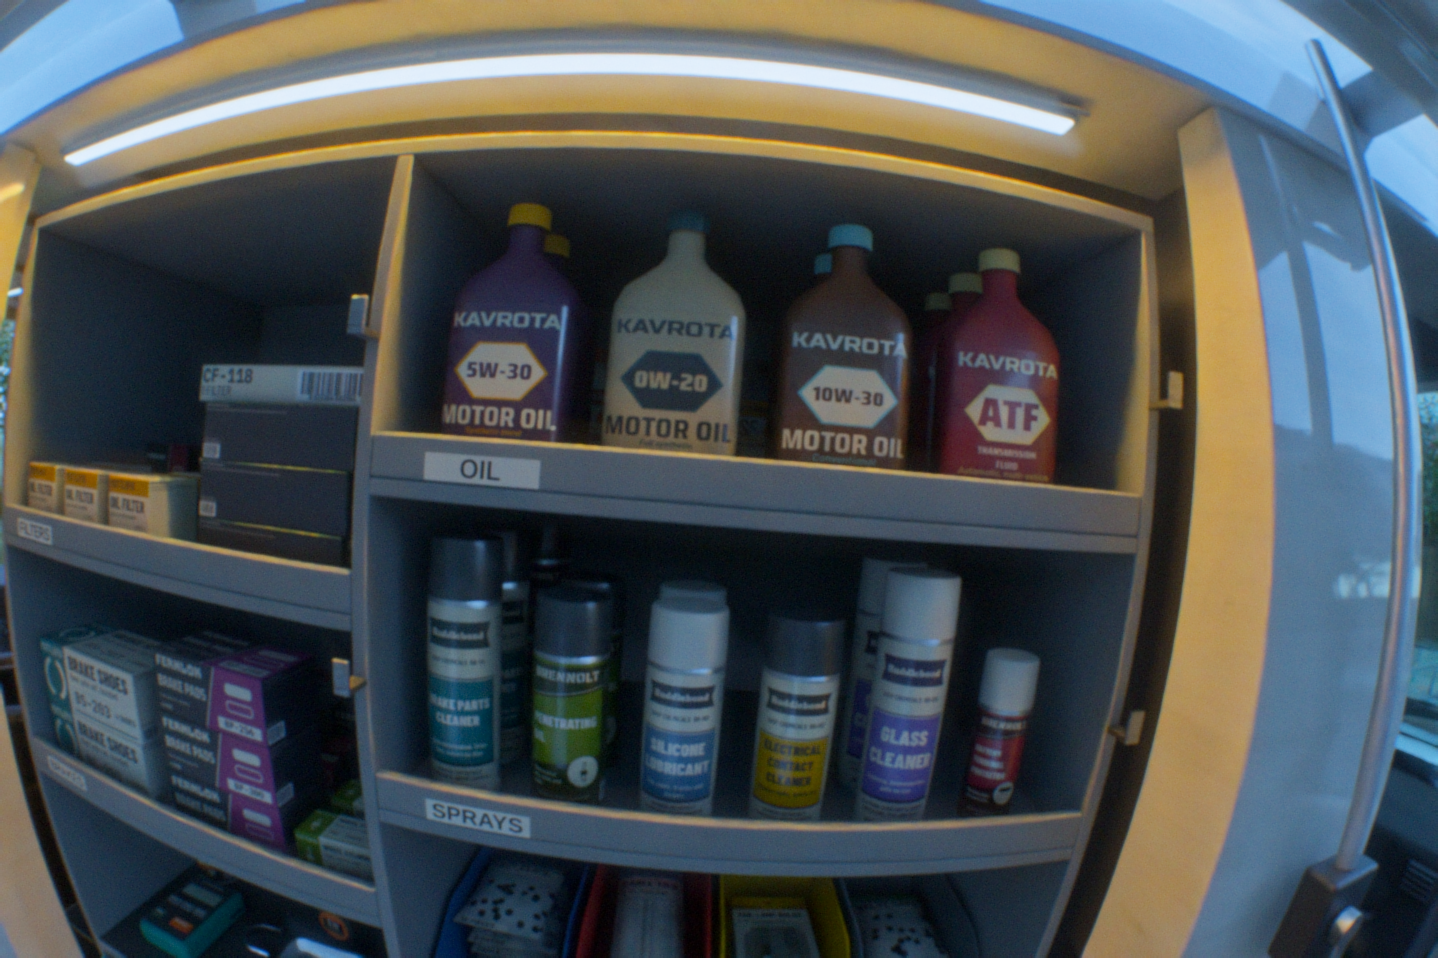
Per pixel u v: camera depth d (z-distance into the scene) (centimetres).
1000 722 49.2
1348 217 34.4
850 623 97.8
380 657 46.9
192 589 44.5
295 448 48.1
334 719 77.2
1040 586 60.0
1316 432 32.8
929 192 45.7
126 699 48.1
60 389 52.8
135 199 43.6
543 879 65.8
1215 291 38.4
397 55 41.3
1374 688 31.4
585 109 53.8
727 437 47.8
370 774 44.9
